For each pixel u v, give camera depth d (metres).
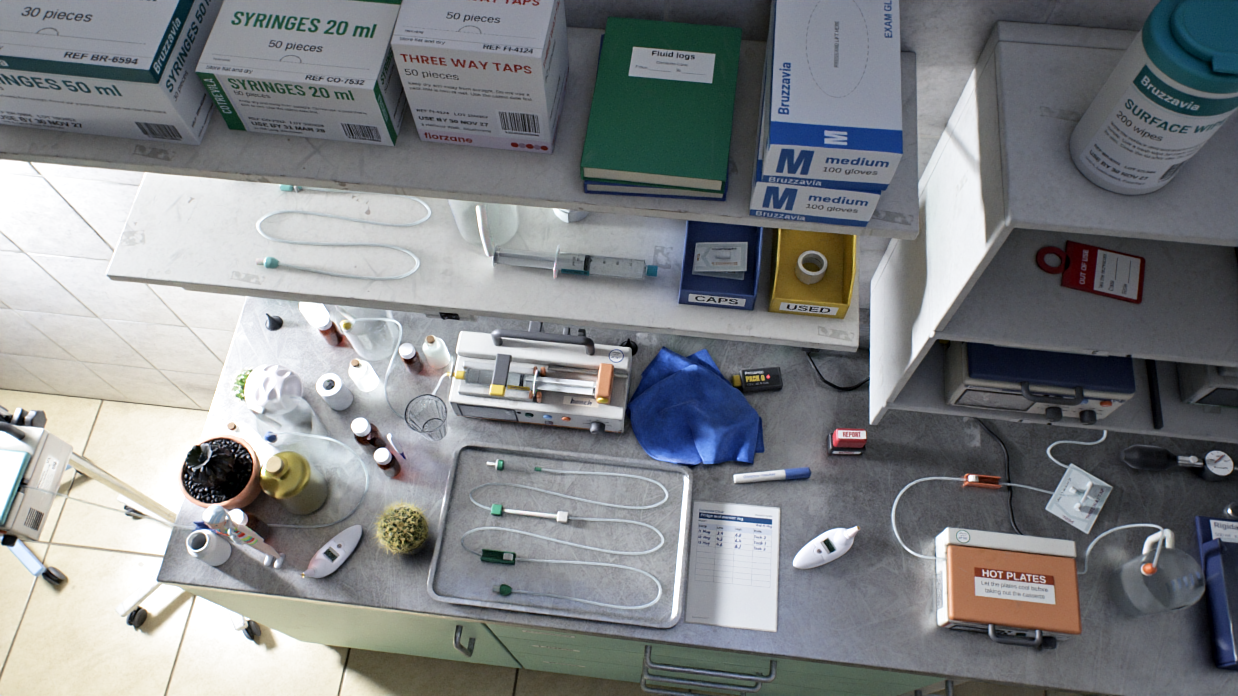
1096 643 1.569
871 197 0.983
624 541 1.655
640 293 1.345
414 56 0.968
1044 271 1.244
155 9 1.020
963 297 1.127
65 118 1.088
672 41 1.093
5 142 1.111
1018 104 1.027
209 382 2.521
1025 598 1.530
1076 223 0.963
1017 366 1.333
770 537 1.654
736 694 2.280
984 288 1.236
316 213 1.414
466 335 1.722
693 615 1.601
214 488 1.624
